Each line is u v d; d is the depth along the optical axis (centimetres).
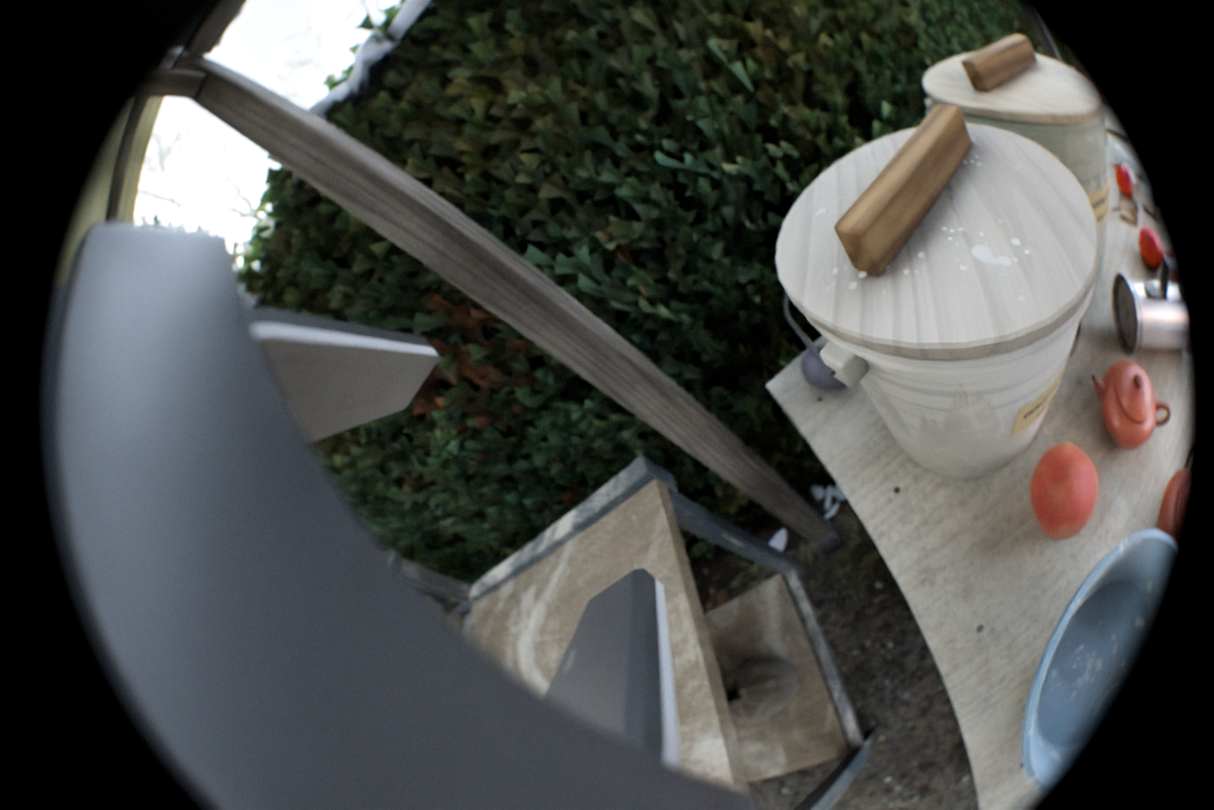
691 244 56.7
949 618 18.2
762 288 63.9
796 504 70.5
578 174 48.2
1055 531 11.0
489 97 38.0
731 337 97.7
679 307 69.5
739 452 57.3
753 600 84.7
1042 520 12.7
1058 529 10.7
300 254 44.8
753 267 63.0
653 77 39.6
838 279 18.6
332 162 23.8
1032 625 10.5
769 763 51.0
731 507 98.4
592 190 52.3
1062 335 7.0
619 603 7.2
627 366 44.8
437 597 70.5
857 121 47.5
